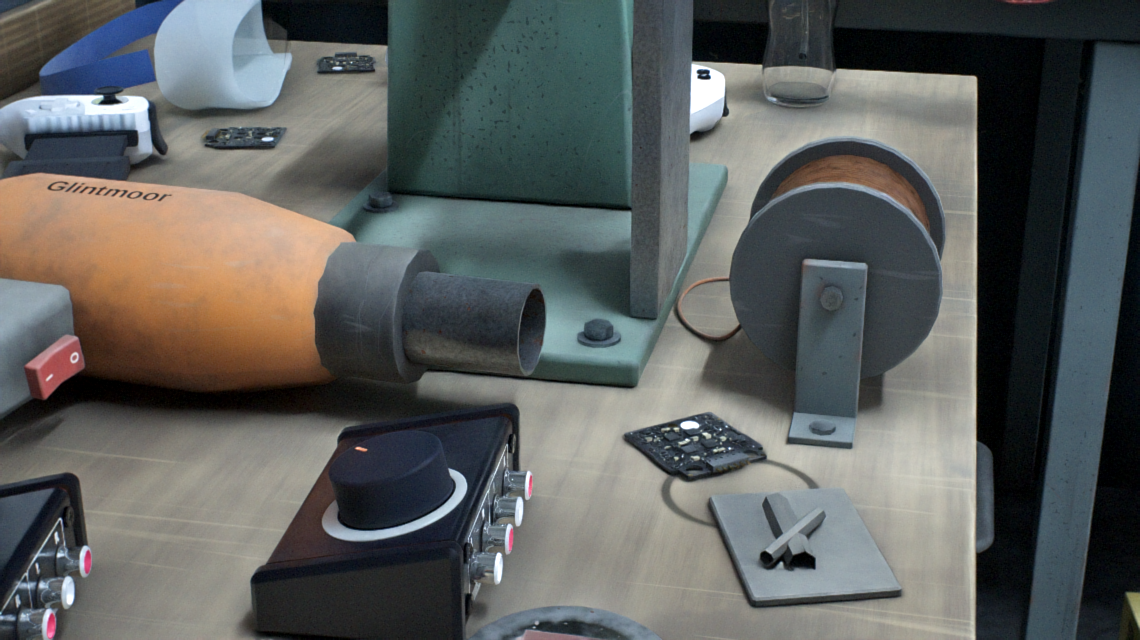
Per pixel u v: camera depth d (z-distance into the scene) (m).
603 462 0.616
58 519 0.521
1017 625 1.694
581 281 0.751
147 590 0.535
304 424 0.645
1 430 0.641
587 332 0.687
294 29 1.619
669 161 0.706
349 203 0.851
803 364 0.639
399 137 0.850
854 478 0.604
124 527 0.572
